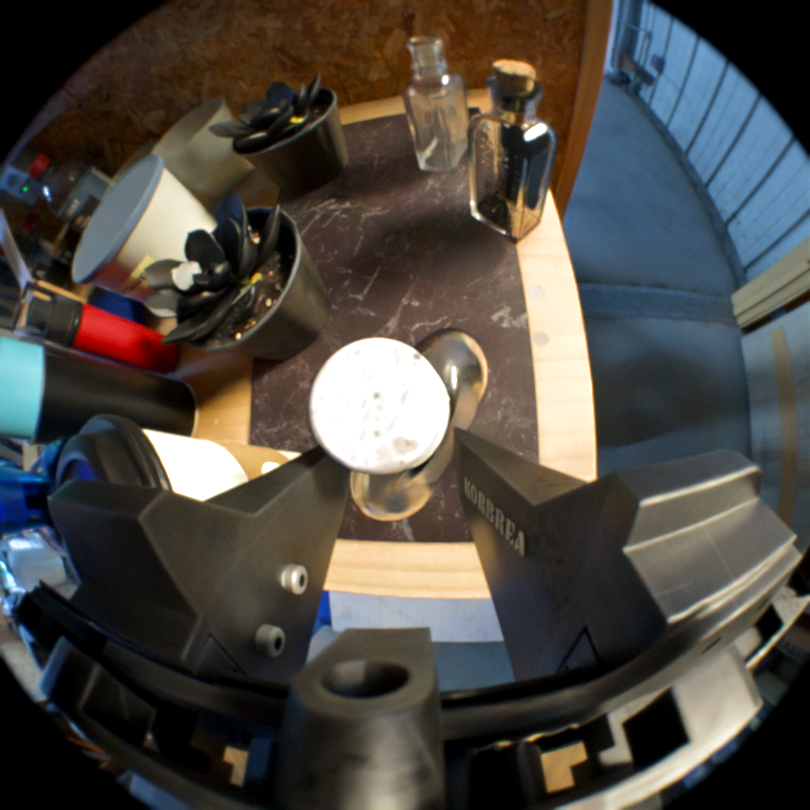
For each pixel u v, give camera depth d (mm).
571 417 208
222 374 260
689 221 910
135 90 141
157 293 155
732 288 850
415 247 237
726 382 839
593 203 1001
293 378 243
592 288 972
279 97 182
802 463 464
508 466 69
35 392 103
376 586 218
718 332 860
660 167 950
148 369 248
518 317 218
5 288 246
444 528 212
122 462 74
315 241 254
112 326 190
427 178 243
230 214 168
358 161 259
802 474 457
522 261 224
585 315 973
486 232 229
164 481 79
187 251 168
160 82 152
